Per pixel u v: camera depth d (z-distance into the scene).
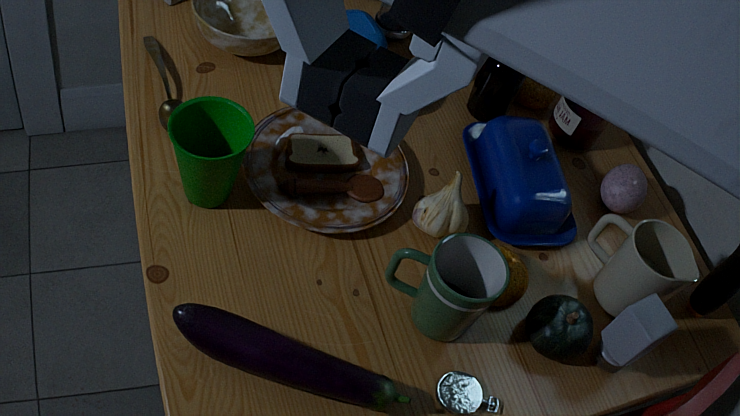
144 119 0.772
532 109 0.932
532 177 0.763
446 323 0.638
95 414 1.242
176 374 0.597
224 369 0.611
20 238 1.437
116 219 1.529
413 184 0.799
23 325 1.315
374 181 0.772
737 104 0.097
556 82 0.113
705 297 0.734
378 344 0.662
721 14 0.090
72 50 1.475
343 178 0.776
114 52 1.522
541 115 0.929
